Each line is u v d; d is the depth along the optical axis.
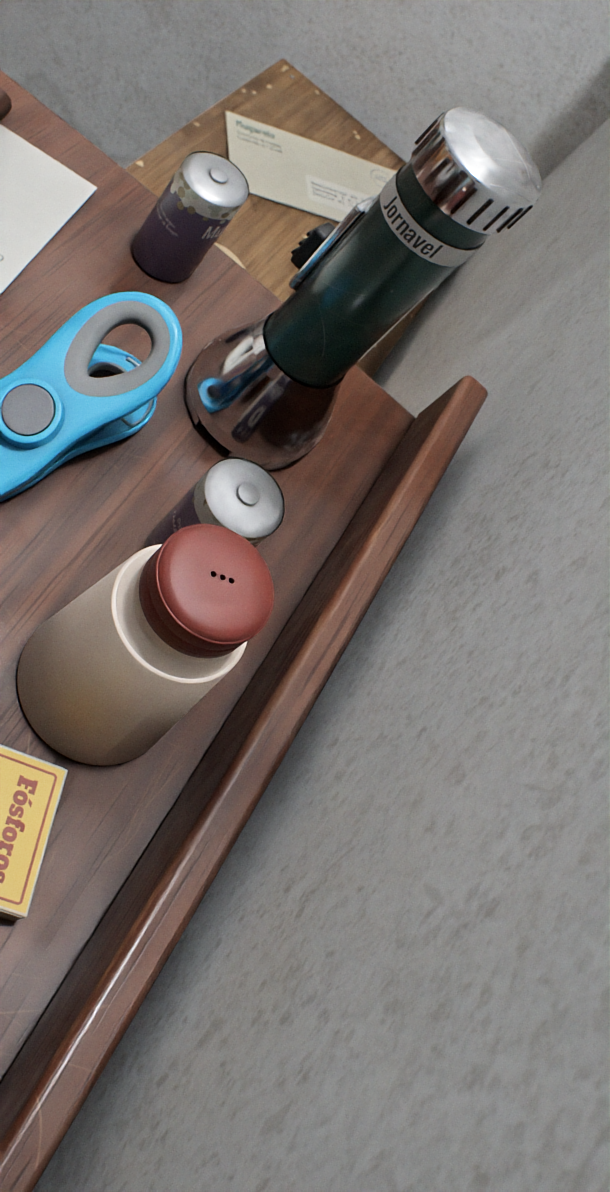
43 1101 0.272
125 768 0.375
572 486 0.351
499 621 0.322
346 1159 0.186
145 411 0.433
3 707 0.359
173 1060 0.285
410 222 0.345
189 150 0.965
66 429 0.383
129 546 0.412
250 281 0.506
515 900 0.206
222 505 0.369
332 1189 0.182
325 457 0.486
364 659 0.412
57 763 0.362
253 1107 0.229
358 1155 0.184
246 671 0.419
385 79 1.107
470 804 0.253
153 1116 0.268
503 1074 0.169
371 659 0.404
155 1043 0.305
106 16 1.184
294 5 1.082
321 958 0.258
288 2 1.081
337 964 0.249
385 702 0.357
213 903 0.355
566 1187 0.138
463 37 1.032
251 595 0.299
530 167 0.337
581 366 0.447
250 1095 0.235
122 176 0.489
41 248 0.442
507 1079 0.167
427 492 0.448
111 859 0.359
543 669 0.272
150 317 0.388
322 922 0.273
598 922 0.179
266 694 0.378
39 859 0.331
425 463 0.454
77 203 0.462
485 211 0.331
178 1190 0.226
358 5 1.052
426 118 1.123
